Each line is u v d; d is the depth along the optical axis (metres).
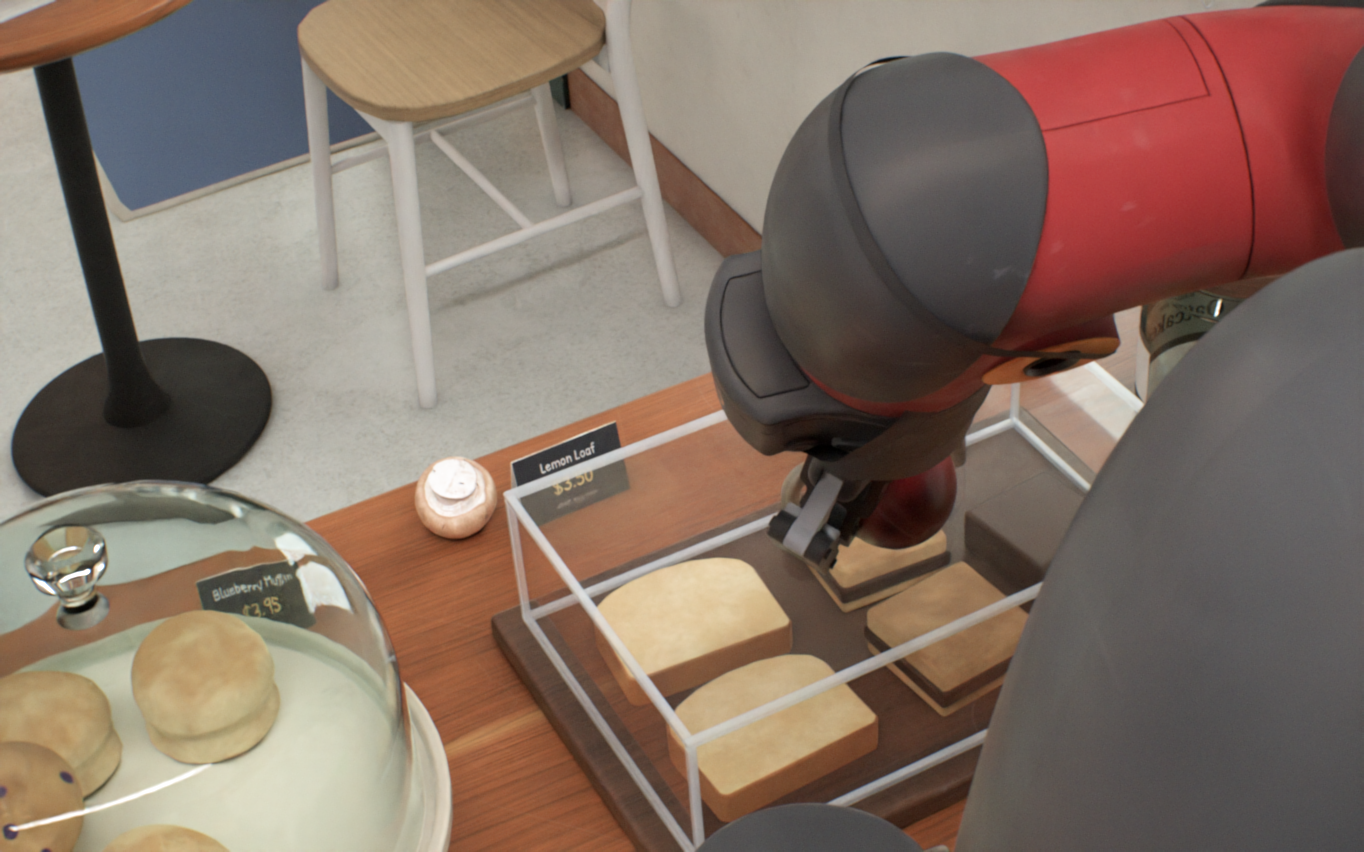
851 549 1.115
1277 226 0.600
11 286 3.210
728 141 2.992
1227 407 0.215
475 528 1.207
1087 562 0.234
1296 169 0.585
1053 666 0.237
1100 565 0.230
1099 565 0.230
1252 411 0.212
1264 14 0.601
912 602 1.078
